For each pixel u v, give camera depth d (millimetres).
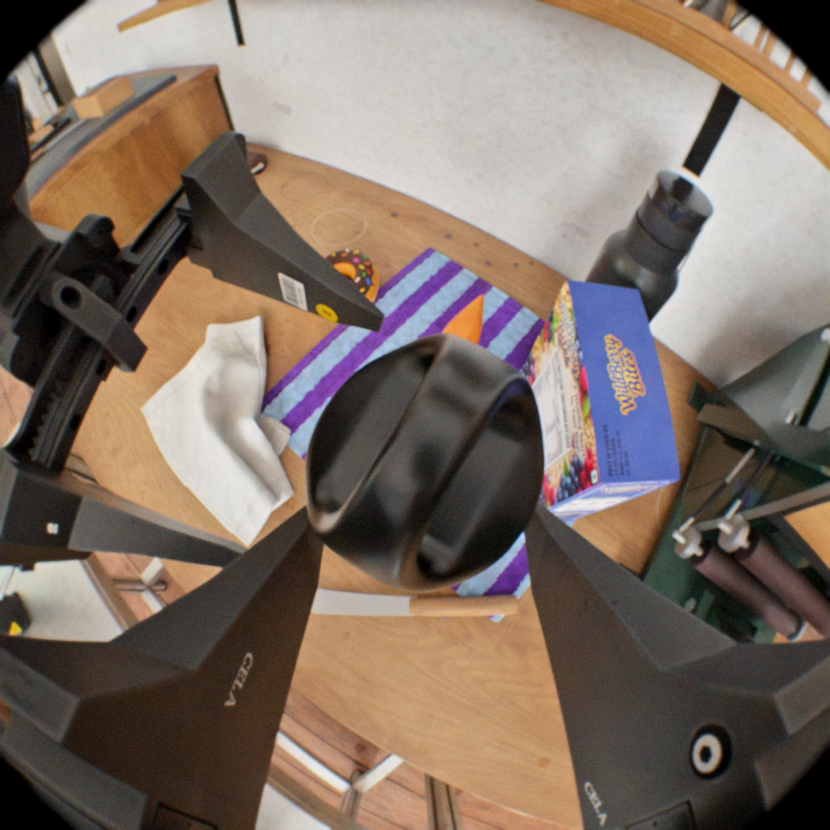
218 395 428
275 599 66
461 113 386
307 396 446
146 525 87
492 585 378
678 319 434
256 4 317
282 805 264
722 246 310
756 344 362
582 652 62
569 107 302
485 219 522
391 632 366
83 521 80
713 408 360
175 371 463
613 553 389
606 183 356
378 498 50
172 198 118
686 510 360
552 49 250
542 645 358
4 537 60
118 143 430
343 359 461
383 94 414
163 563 382
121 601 374
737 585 299
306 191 574
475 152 429
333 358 462
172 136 516
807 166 162
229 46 417
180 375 458
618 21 107
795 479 202
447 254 521
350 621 369
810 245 218
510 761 311
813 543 212
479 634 364
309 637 362
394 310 484
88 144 393
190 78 448
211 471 405
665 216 213
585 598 63
